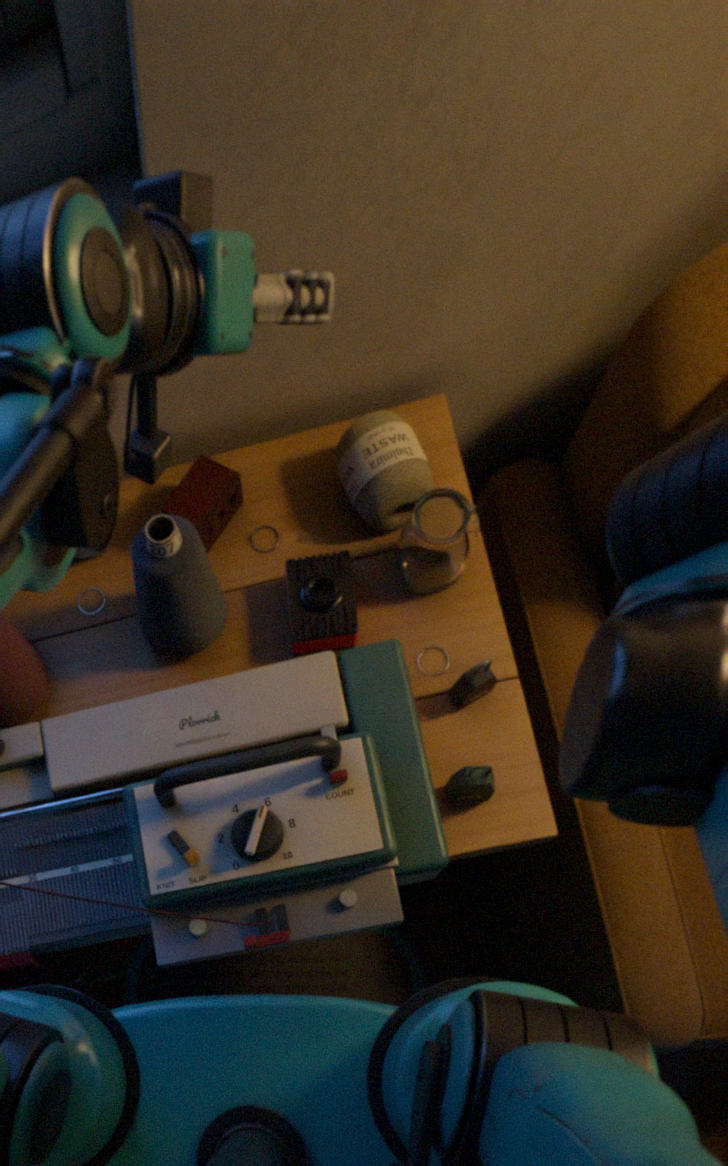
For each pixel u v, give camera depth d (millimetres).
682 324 821
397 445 836
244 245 465
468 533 893
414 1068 590
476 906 1527
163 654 940
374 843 755
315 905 798
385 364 896
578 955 994
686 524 378
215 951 811
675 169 809
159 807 798
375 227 759
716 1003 1049
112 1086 670
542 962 1132
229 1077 711
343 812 764
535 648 991
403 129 706
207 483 899
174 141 673
